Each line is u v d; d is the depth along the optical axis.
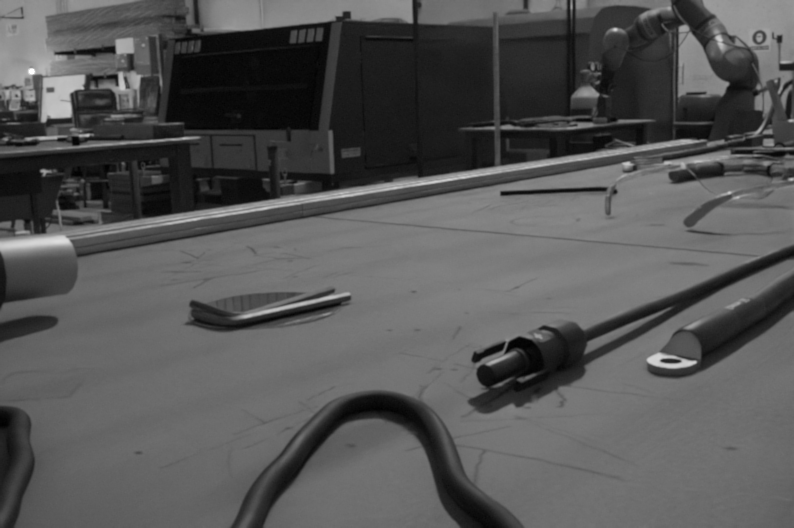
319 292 0.481
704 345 0.351
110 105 10.176
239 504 0.244
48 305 0.493
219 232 0.736
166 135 2.463
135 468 0.271
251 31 5.890
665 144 1.371
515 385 0.318
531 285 0.499
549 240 0.641
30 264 0.444
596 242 0.626
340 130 5.442
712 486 0.245
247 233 0.725
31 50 15.795
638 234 0.653
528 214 0.774
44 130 2.937
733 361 0.352
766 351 0.363
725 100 4.307
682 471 0.255
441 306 0.459
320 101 5.429
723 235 0.636
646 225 0.692
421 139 4.903
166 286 0.532
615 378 0.337
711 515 0.228
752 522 0.224
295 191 5.372
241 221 0.755
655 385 0.328
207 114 6.111
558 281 0.507
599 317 0.426
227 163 6.019
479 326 0.418
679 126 5.893
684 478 0.250
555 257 0.577
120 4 12.739
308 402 0.323
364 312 0.452
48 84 12.572
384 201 0.884
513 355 0.327
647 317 0.423
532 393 0.324
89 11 13.265
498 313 0.440
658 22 4.540
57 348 0.406
